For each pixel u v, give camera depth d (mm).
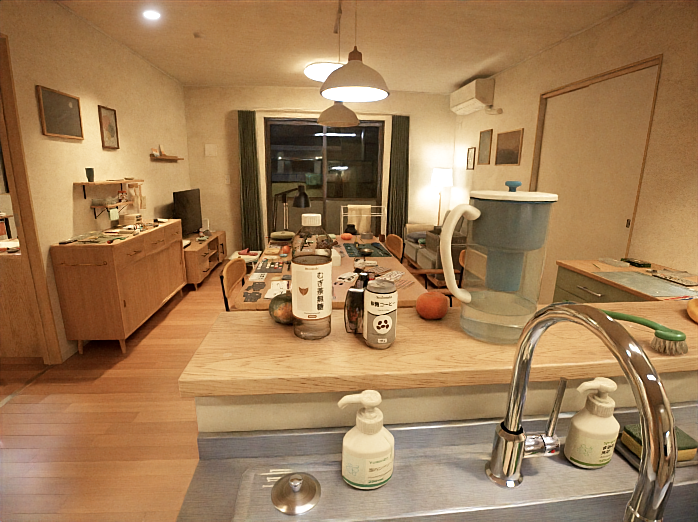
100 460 1582
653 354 567
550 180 3195
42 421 1812
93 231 2770
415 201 5417
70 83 2468
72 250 2293
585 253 2743
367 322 574
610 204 2494
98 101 2818
